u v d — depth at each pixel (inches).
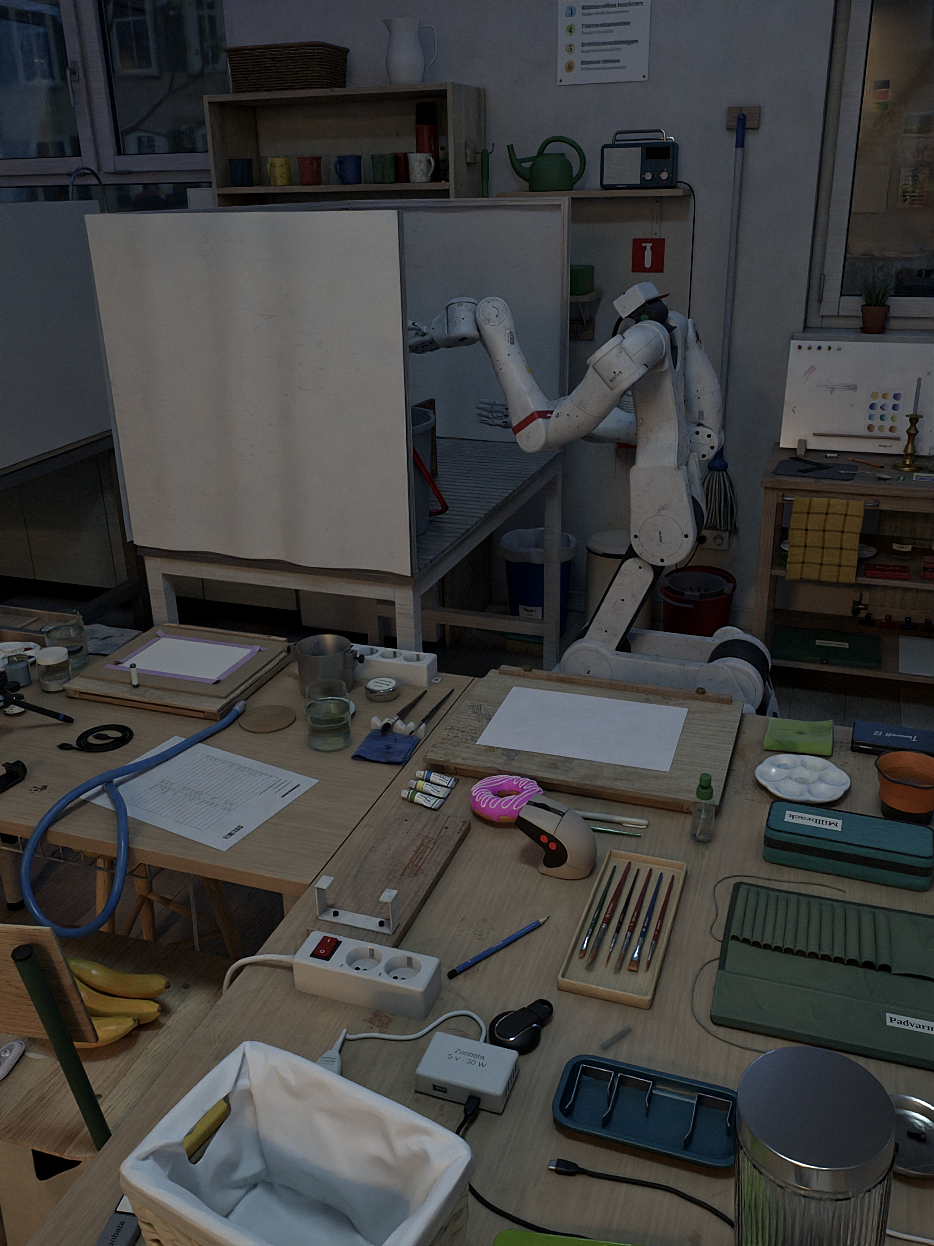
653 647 112.39
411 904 51.44
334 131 150.75
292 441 87.86
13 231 124.37
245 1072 36.10
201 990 63.32
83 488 161.87
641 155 133.99
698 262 141.28
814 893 52.56
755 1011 45.03
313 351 84.03
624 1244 34.93
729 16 129.88
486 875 54.51
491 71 141.33
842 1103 30.56
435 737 68.15
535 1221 36.35
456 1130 38.98
